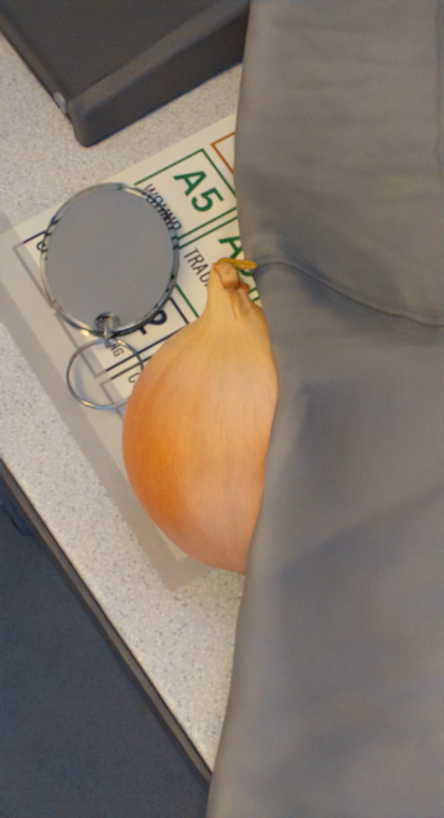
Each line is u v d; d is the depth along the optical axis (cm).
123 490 42.0
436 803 36.9
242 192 41.8
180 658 39.9
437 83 45.4
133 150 46.9
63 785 126.1
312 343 35.3
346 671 36.2
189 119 47.4
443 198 43.7
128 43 46.1
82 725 128.3
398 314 40.0
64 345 43.9
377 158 44.5
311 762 36.1
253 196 41.5
